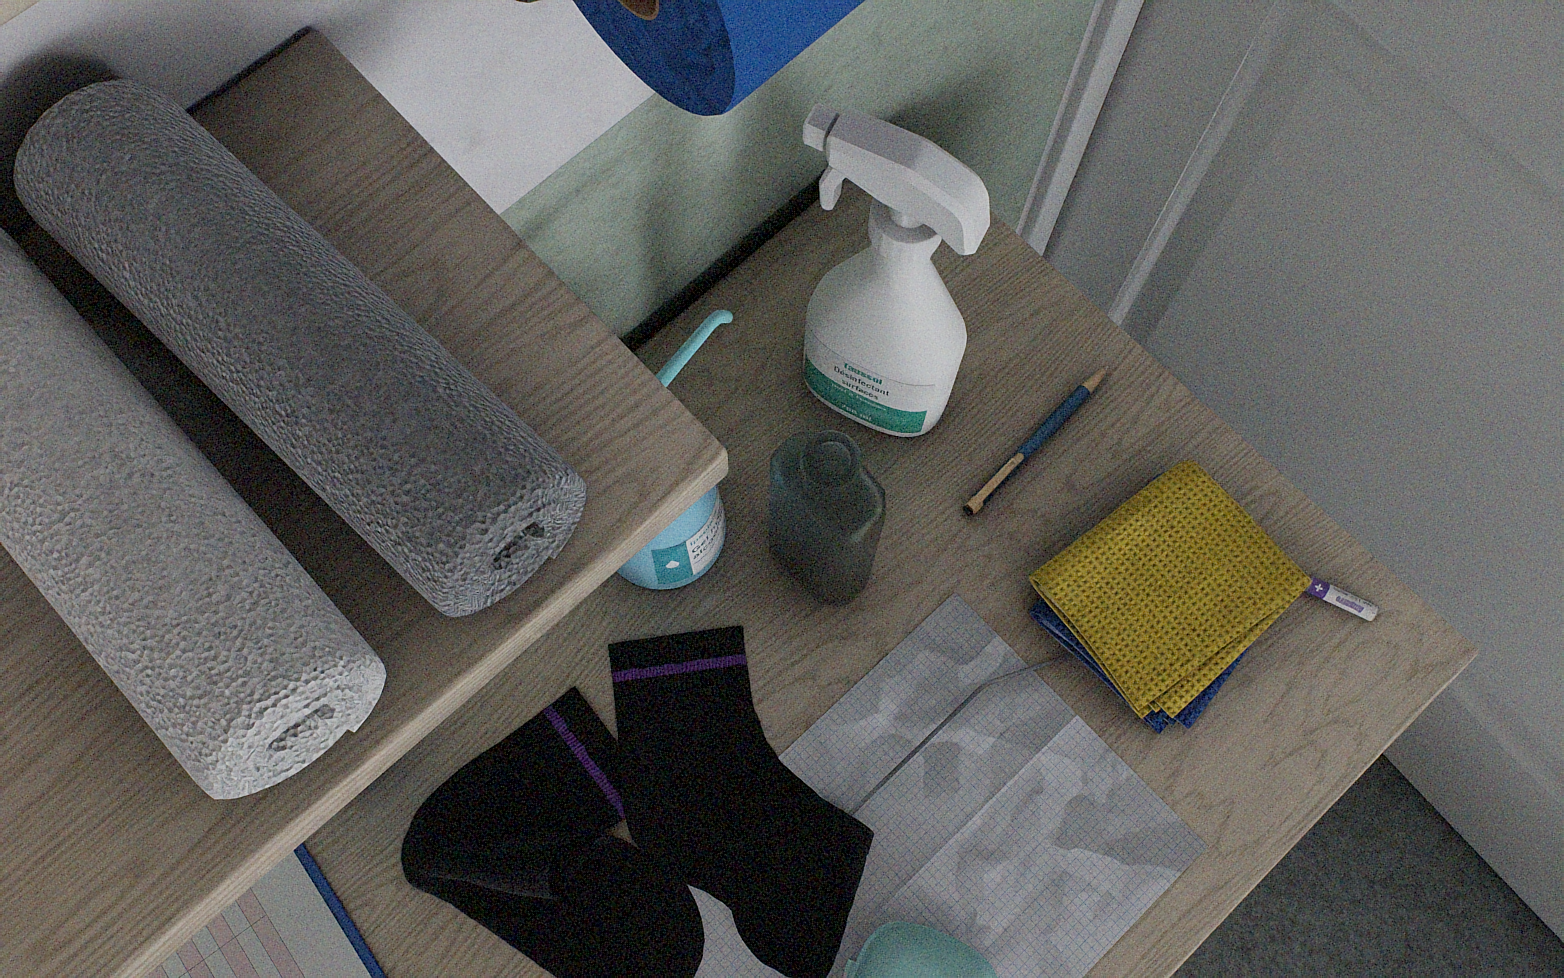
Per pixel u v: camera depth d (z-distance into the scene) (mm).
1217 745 854
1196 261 1380
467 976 812
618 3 504
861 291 780
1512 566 1279
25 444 409
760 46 464
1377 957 1641
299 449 422
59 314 439
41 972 423
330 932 815
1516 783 1500
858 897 825
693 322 939
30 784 439
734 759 847
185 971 809
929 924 820
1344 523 1458
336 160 507
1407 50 1005
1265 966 1637
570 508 441
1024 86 1151
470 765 846
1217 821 840
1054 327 939
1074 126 1289
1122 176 1386
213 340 427
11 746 443
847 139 672
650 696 859
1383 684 866
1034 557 890
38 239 497
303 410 417
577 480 429
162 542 401
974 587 883
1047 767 848
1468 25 952
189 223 431
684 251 908
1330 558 890
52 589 408
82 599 401
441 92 610
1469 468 1241
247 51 514
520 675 865
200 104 517
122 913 428
